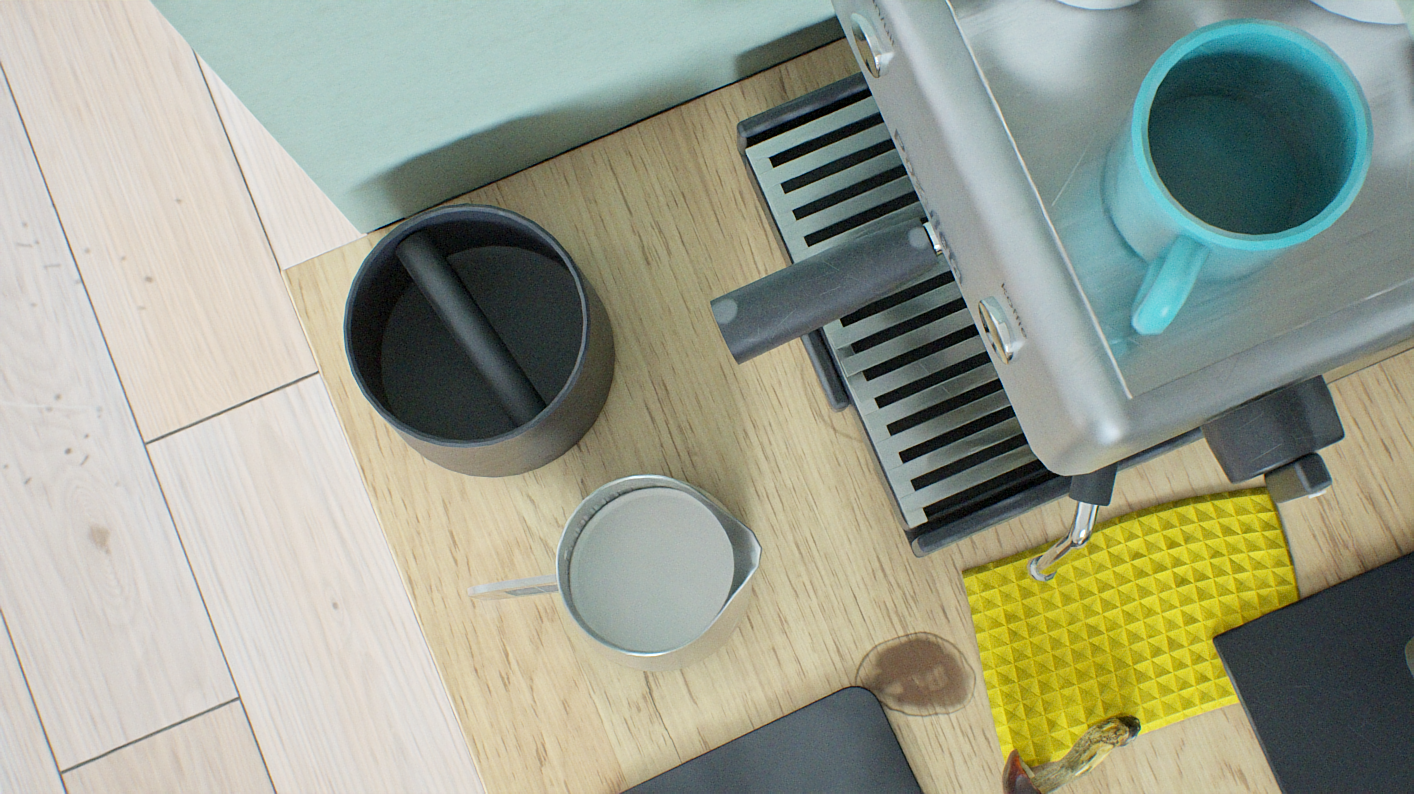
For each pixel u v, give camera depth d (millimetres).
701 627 818
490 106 755
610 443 833
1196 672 813
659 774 809
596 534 825
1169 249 491
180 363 1780
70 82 1822
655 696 817
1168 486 826
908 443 783
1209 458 827
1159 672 813
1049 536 824
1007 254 546
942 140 559
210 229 1798
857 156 827
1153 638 815
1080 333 537
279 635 1742
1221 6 546
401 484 833
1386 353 705
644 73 793
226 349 1781
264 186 1803
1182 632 815
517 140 810
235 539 1756
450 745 1725
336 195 782
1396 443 826
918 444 808
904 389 812
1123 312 534
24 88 1822
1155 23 546
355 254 848
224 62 613
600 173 851
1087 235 537
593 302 775
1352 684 807
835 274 668
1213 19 546
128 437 1771
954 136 552
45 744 1732
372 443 836
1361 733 804
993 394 785
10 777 1729
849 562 824
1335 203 482
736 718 815
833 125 803
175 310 1788
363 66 663
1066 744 809
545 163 852
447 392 833
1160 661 814
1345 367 678
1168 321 491
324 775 1723
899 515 789
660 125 853
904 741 812
